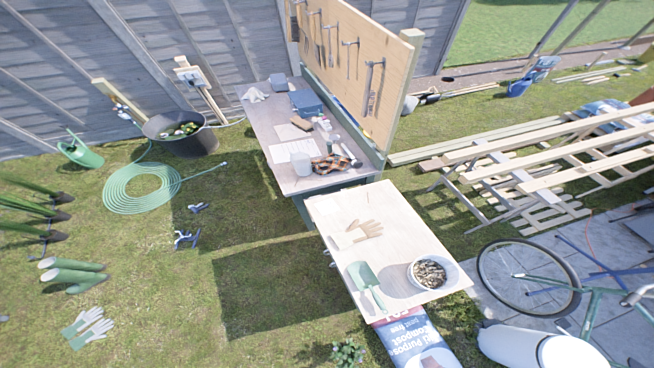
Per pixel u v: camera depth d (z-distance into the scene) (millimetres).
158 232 2030
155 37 1957
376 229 1092
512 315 1673
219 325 1626
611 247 1974
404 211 1177
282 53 2396
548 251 1315
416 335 1482
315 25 1148
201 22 1961
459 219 2121
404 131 2812
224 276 1818
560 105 3131
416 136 2762
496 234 2037
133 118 2455
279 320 1646
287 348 1551
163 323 1631
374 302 932
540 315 1383
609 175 2424
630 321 1655
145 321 1638
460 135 2776
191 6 1849
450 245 1976
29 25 1662
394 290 959
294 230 2048
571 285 1223
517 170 1543
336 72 1263
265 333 1600
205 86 2337
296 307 1692
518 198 2258
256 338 1580
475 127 2862
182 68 2126
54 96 2116
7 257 1895
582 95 3255
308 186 1264
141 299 1720
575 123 1720
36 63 1872
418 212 2161
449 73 3594
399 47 729
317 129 1534
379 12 2502
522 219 2104
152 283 1785
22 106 2110
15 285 1770
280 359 1512
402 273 999
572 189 2318
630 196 2277
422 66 3346
